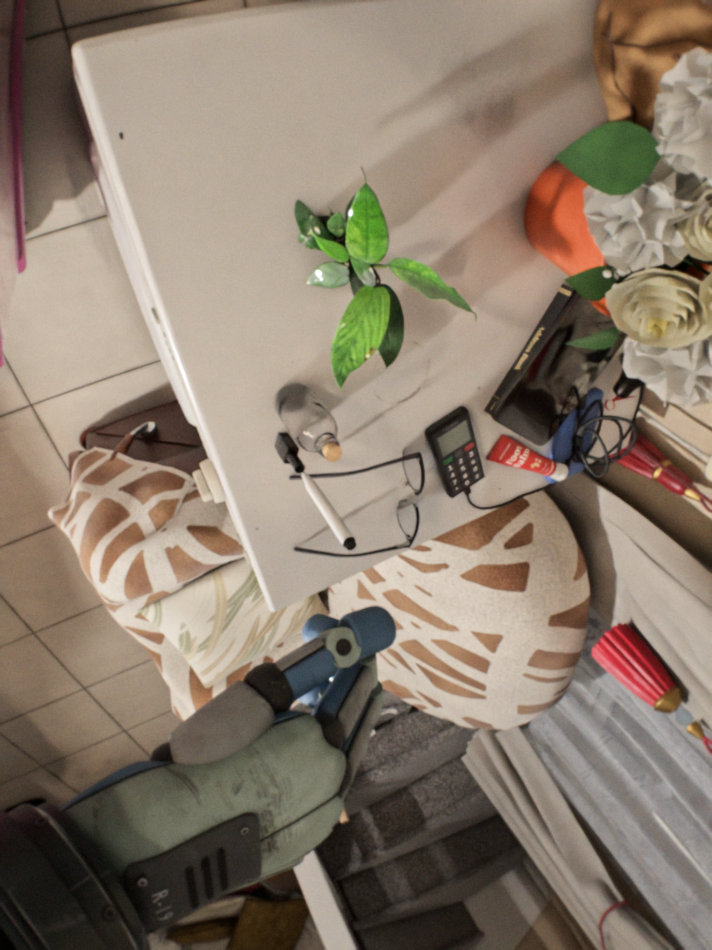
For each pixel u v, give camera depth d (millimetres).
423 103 410
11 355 1156
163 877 134
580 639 960
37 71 889
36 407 1245
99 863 126
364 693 196
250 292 438
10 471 1300
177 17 937
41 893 110
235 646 1256
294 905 2103
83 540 944
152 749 2217
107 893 121
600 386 717
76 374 1247
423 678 1193
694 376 425
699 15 349
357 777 2000
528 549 883
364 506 643
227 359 462
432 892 1983
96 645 1749
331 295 472
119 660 1835
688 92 254
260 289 441
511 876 2502
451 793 2116
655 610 843
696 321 366
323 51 359
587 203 350
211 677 1293
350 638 192
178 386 683
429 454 643
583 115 475
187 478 993
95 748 2051
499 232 510
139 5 898
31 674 1693
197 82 338
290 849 166
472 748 1832
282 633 1321
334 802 174
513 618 895
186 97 340
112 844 133
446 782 2152
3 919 104
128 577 923
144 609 1096
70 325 1180
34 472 1331
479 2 380
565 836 1554
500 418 620
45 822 129
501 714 1104
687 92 254
